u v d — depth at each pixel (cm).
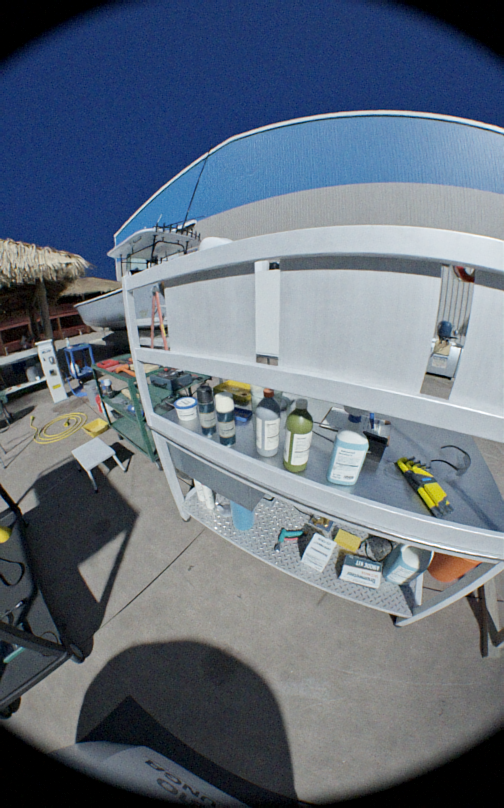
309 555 77.1
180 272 48.9
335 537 89.5
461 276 23.6
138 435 186.6
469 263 18.8
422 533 36.8
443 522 33.8
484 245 16.3
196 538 112.6
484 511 37.6
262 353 176.2
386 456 68.2
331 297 35.1
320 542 81.3
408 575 58.3
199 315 53.8
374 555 79.9
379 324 32.2
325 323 37.5
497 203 504.9
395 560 64.1
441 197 703.1
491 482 46.0
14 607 34.7
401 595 57.9
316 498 51.5
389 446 73.4
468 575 34.0
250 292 43.5
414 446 71.6
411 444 73.0
